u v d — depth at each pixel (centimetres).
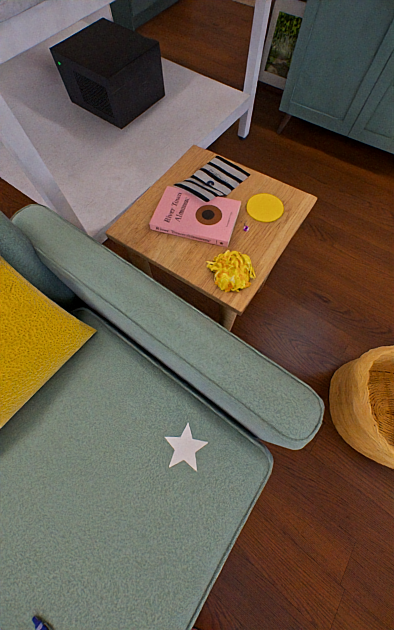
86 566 46.9
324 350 106.6
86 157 120.2
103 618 44.3
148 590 45.4
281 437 41.8
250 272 58.6
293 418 41.8
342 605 77.5
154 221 65.2
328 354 105.9
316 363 104.6
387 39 108.2
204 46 200.8
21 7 52.6
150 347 53.9
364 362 78.2
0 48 54.0
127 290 51.6
